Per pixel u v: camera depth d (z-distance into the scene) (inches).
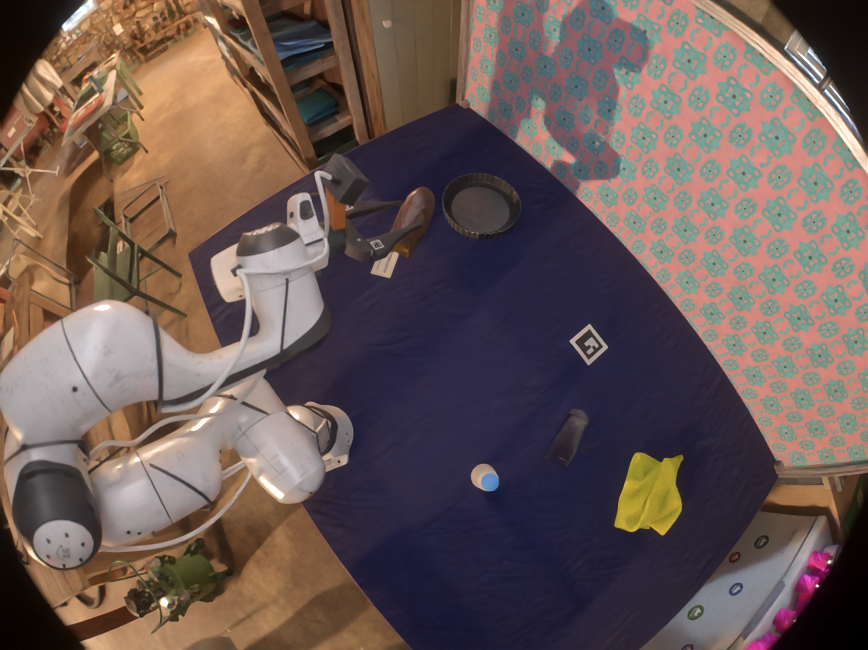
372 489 29.39
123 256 56.02
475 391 32.35
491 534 27.75
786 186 16.08
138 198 84.87
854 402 15.06
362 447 30.72
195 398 12.19
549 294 35.59
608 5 19.19
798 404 22.63
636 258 37.09
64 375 7.05
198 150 90.19
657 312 34.70
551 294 35.59
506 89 37.69
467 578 26.33
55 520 5.45
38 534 4.66
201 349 67.20
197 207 81.25
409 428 31.29
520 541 27.40
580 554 26.59
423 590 25.99
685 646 26.21
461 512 28.56
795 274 18.77
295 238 15.14
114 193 87.23
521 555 26.92
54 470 6.26
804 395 21.57
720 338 30.66
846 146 9.01
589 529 27.40
